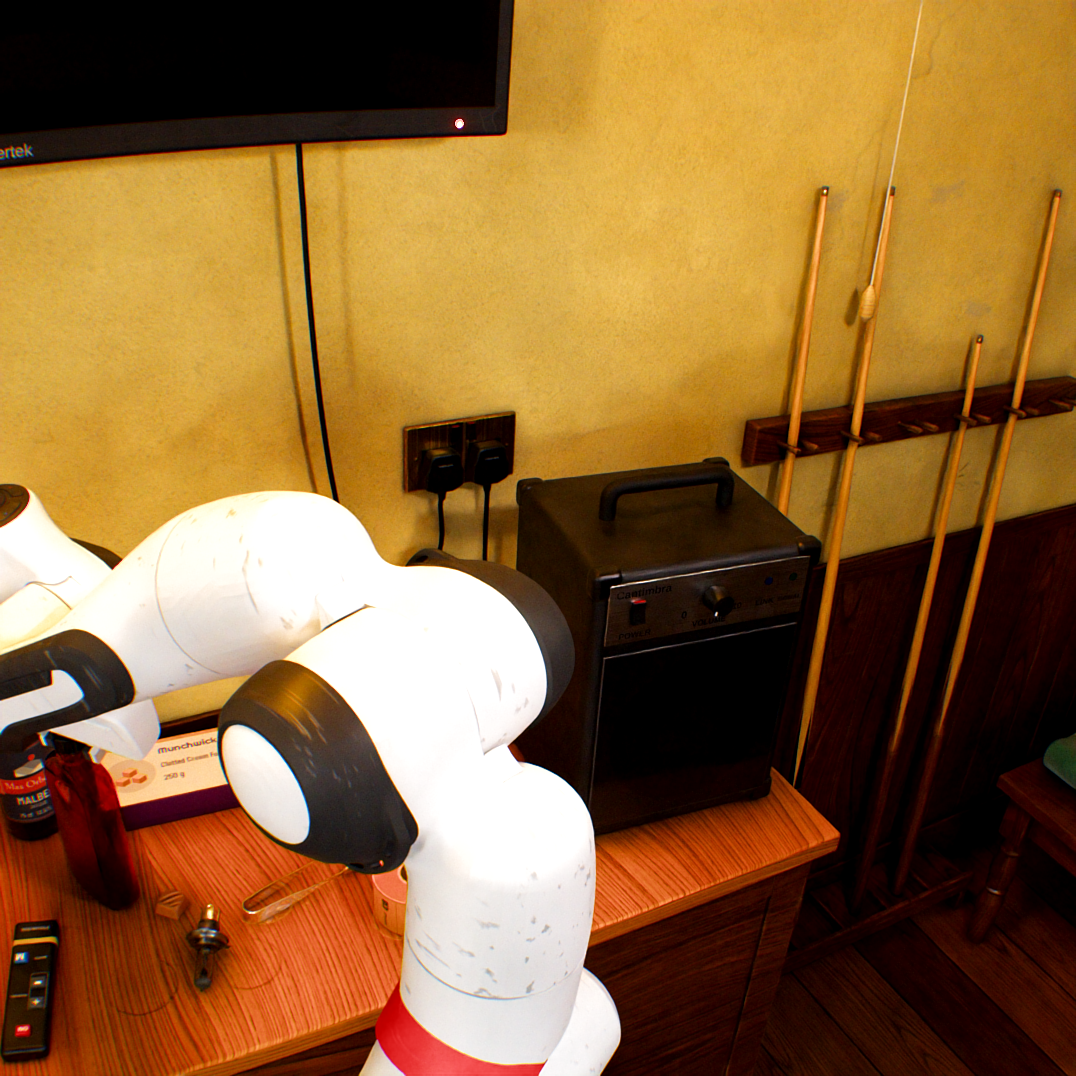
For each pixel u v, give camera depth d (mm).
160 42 891
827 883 2409
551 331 1377
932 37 1425
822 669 2019
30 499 844
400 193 1188
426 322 1285
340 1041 1107
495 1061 664
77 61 864
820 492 1773
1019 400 1841
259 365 1208
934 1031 2201
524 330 1357
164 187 1057
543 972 624
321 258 1181
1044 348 1877
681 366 1506
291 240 1154
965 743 2427
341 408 1287
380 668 569
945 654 2201
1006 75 1523
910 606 2056
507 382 1383
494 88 1067
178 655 671
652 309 1435
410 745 566
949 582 2083
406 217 1206
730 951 1412
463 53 1032
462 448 1389
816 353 1617
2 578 840
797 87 1366
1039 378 1911
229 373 1195
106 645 678
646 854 1293
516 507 1489
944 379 1786
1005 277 1737
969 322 1748
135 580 669
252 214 1118
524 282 1323
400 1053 669
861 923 2292
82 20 848
